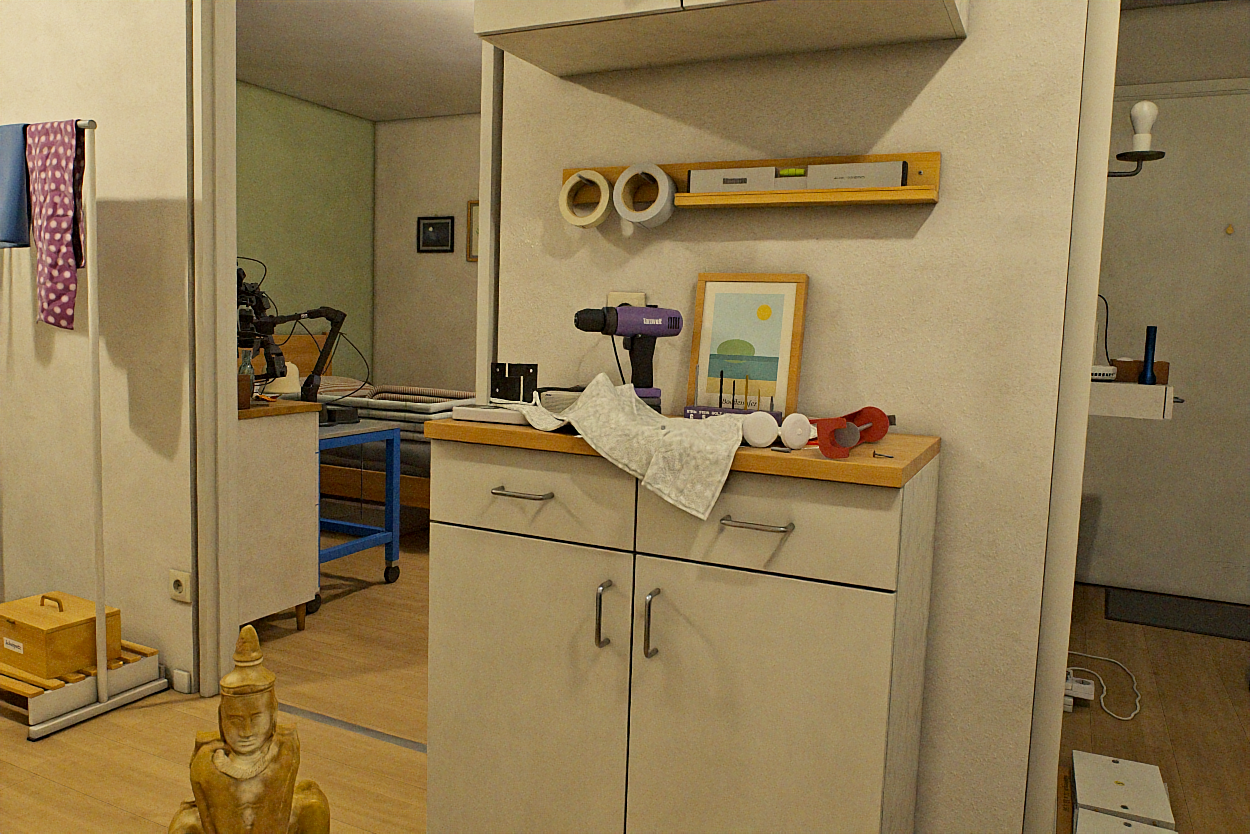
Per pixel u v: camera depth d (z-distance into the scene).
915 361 1.616
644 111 1.807
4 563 2.866
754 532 1.346
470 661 1.590
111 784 2.024
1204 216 3.637
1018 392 1.546
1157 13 3.679
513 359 1.982
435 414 4.149
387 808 1.969
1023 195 1.521
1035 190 1.512
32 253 2.691
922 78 1.577
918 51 1.576
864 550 1.277
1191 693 2.751
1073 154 1.484
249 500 2.786
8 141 2.342
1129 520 3.832
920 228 1.596
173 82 2.380
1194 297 3.672
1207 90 3.616
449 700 1.617
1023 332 1.536
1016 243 1.531
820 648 1.315
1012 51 1.512
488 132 1.969
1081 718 2.548
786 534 1.325
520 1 1.573
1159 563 3.794
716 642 1.385
